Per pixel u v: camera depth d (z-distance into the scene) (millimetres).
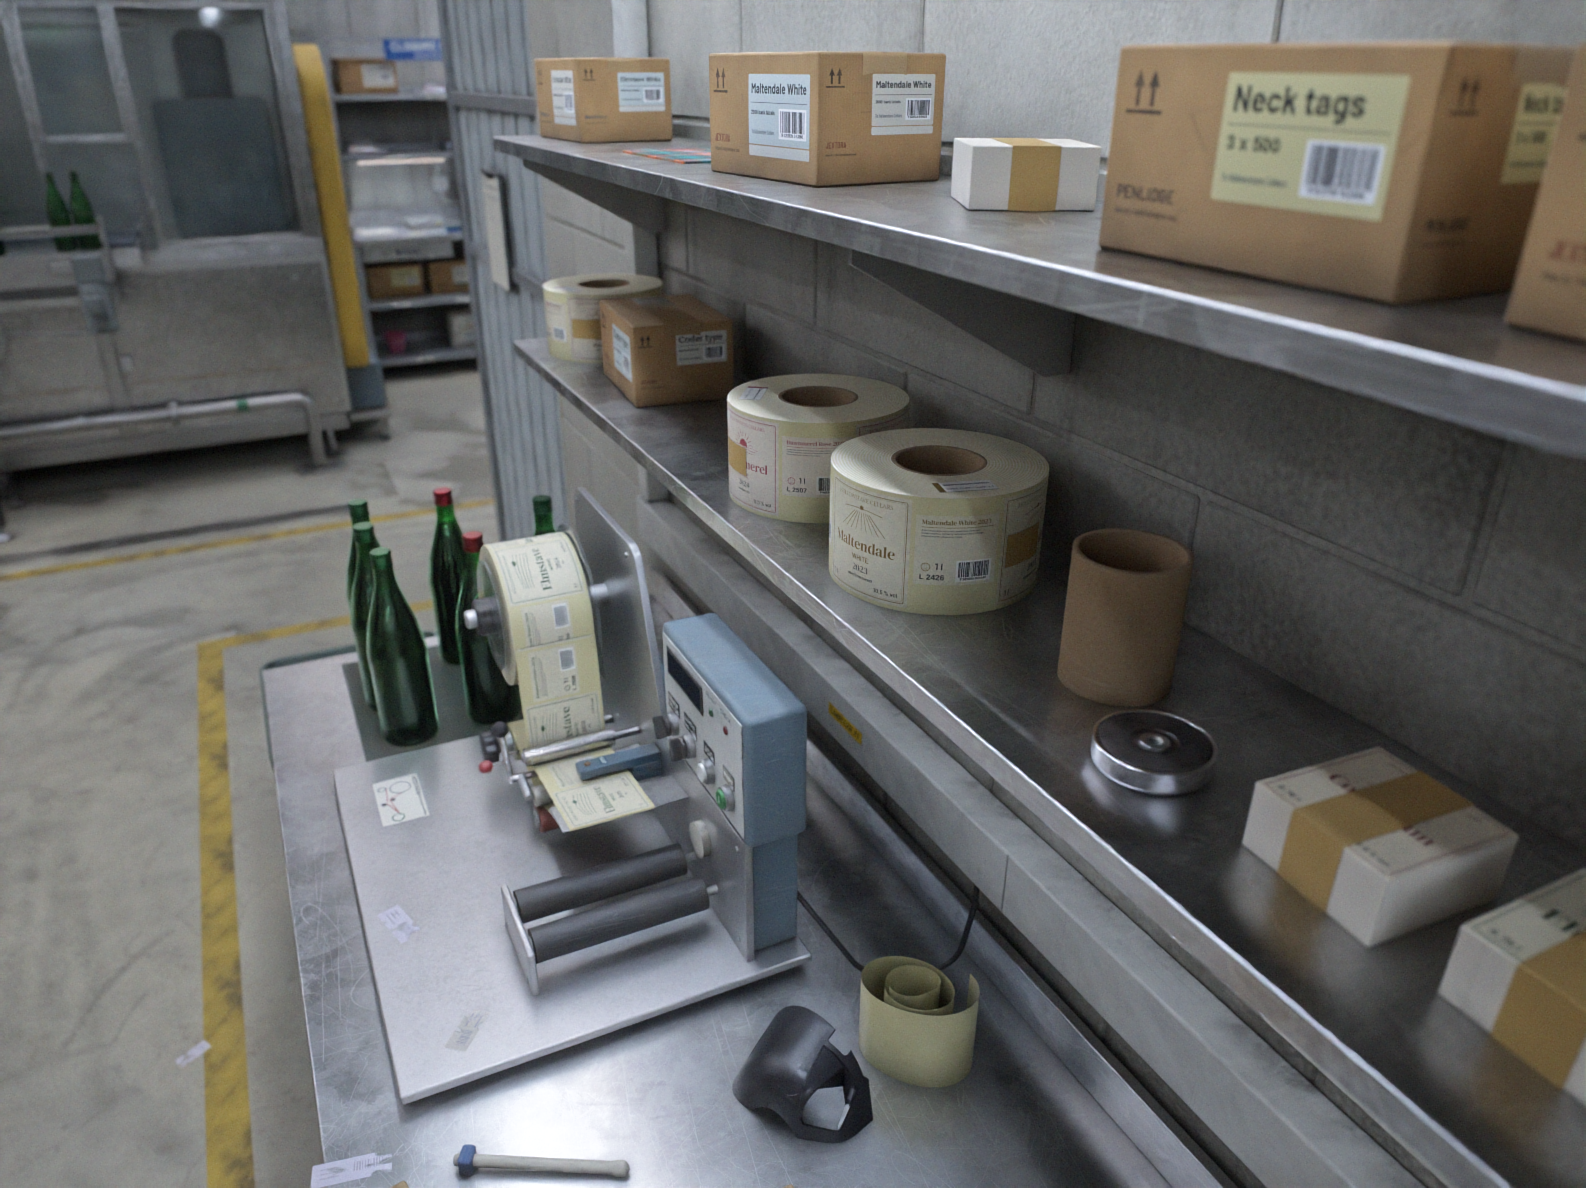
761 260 1529
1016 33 972
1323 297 519
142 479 5430
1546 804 671
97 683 3626
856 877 1446
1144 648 777
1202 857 645
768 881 1247
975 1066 1171
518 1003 1212
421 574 4419
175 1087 2184
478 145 3191
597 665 1456
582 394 1551
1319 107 510
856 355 1340
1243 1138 900
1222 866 638
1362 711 781
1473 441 670
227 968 2479
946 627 910
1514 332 453
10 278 4525
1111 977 1023
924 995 1127
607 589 1517
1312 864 605
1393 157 484
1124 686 791
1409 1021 532
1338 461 760
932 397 1207
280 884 2738
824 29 1262
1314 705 800
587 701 1467
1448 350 422
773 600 1690
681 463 1282
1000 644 884
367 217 7179
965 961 1310
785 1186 962
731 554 1846
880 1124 1105
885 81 969
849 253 853
